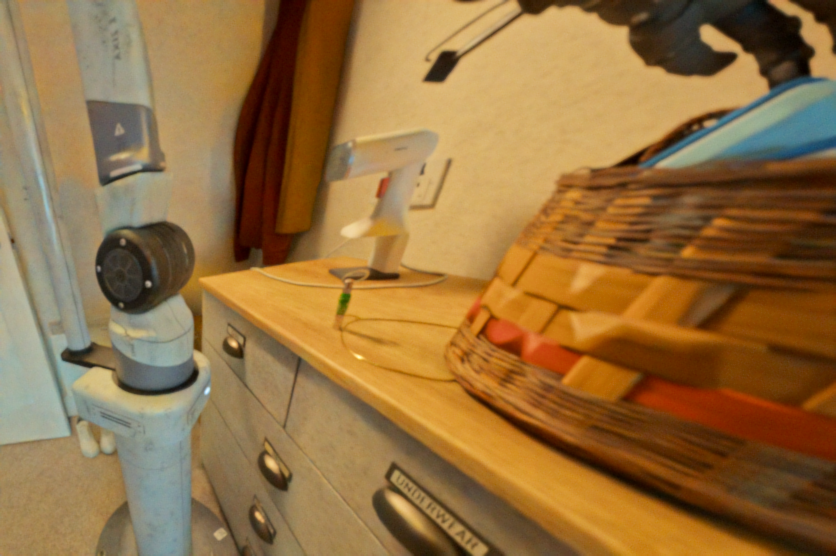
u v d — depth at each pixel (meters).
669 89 0.331
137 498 0.601
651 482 0.167
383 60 0.633
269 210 0.969
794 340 0.129
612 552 0.155
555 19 0.401
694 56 0.231
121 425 0.452
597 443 0.183
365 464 0.328
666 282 0.157
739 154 0.201
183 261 0.376
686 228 0.152
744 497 0.146
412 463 0.271
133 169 0.314
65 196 1.090
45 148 0.413
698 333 0.149
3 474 1.309
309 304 0.515
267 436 0.556
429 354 0.330
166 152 1.041
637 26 0.223
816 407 0.127
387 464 0.299
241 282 0.702
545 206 0.230
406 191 0.514
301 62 0.756
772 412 0.135
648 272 0.163
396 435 0.283
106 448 1.306
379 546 0.326
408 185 0.509
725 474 0.148
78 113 0.969
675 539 0.152
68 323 0.543
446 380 0.284
